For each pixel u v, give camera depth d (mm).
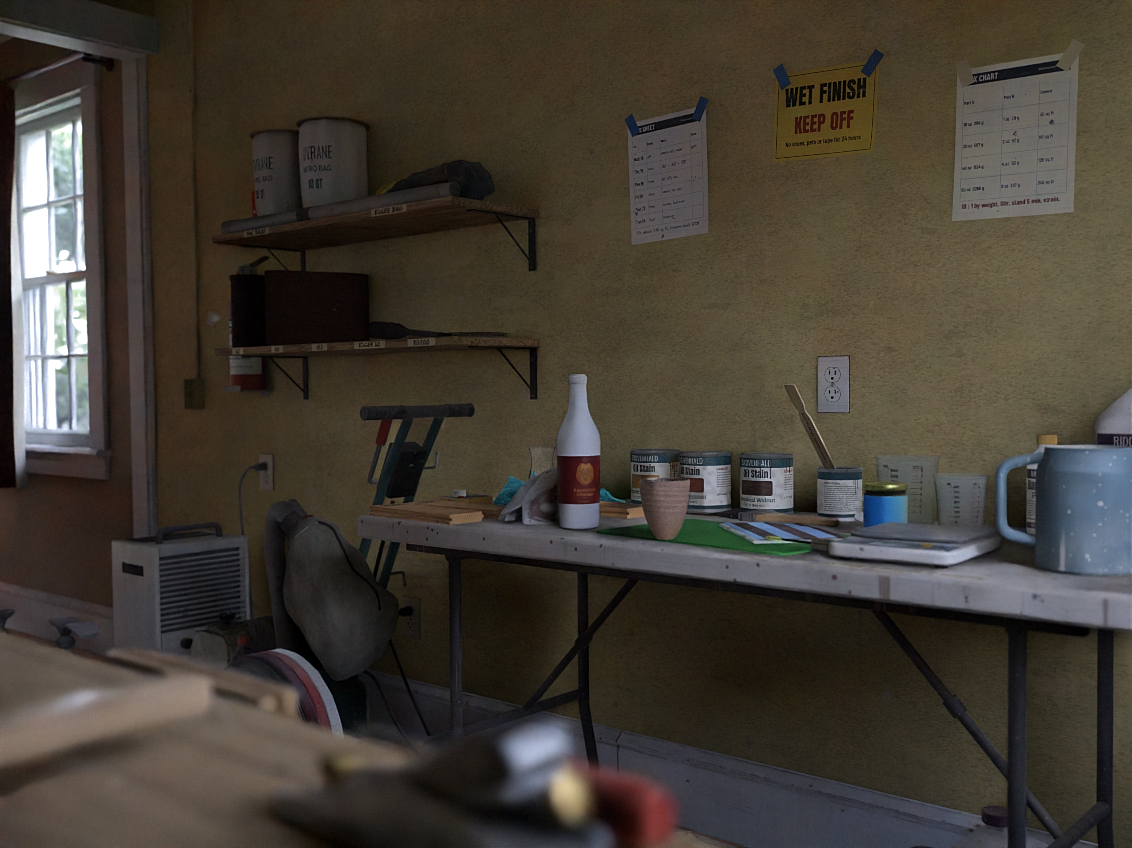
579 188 2771
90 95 4280
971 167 2143
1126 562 1542
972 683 2179
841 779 2367
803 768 2424
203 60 3815
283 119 3538
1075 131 2021
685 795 2601
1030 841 1879
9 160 4538
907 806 2256
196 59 3842
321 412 3465
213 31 3770
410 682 3224
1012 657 1582
